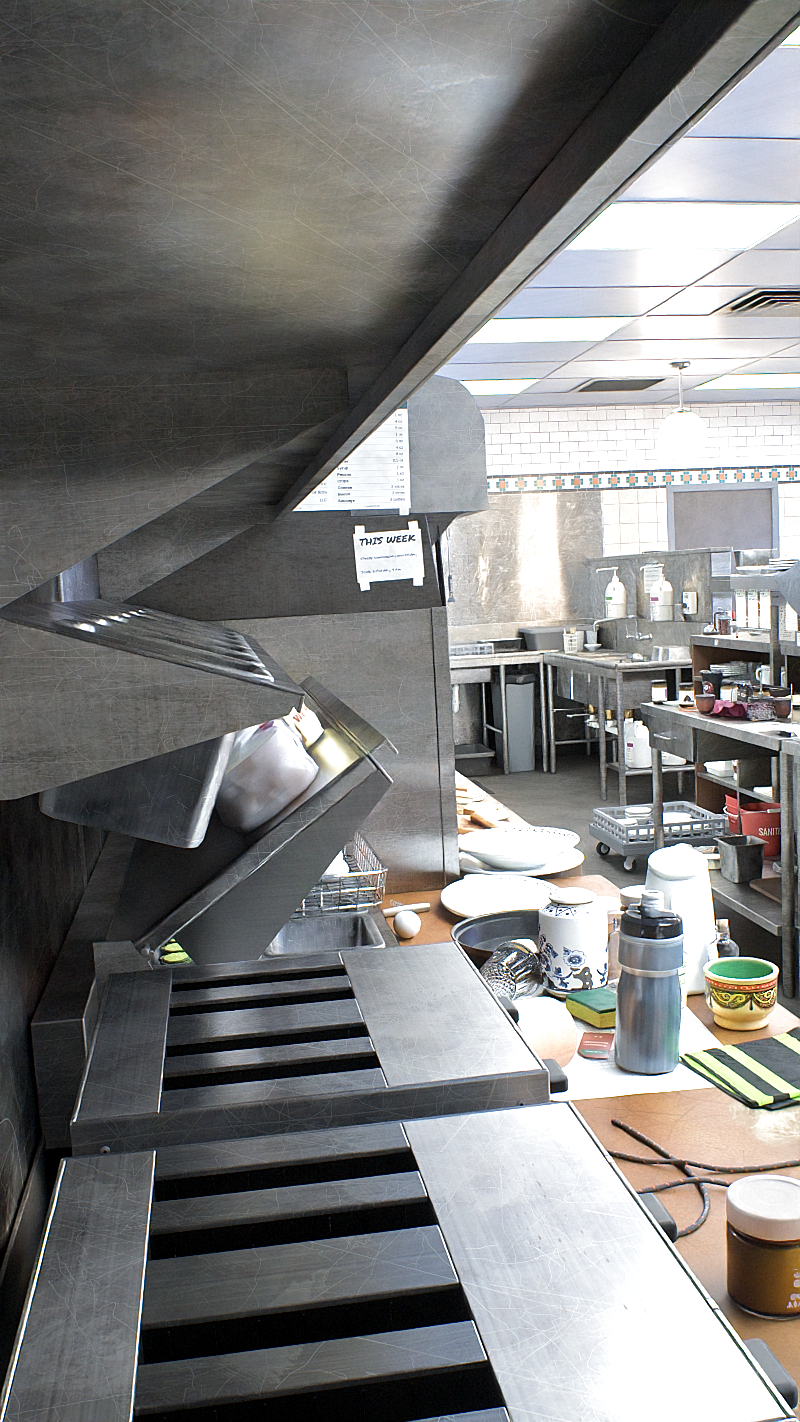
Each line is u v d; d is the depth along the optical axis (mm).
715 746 4703
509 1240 581
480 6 301
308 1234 622
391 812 2222
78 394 783
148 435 792
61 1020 1061
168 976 1015
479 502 2218
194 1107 753
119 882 1566
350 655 2182
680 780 7846
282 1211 620
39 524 787
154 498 796
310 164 411
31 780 905
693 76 274
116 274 539
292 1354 501
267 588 2148
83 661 902
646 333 6686
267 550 2141
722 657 6362
